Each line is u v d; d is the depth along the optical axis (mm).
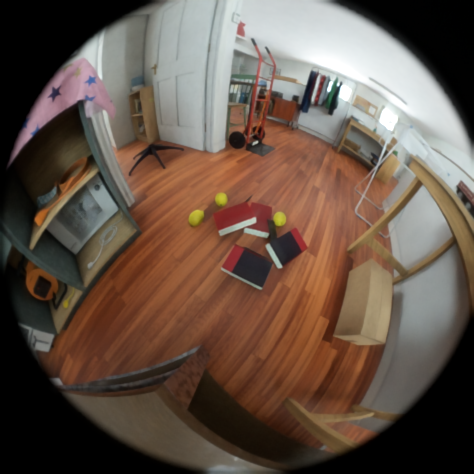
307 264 694
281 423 188
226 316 516
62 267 238
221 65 570
